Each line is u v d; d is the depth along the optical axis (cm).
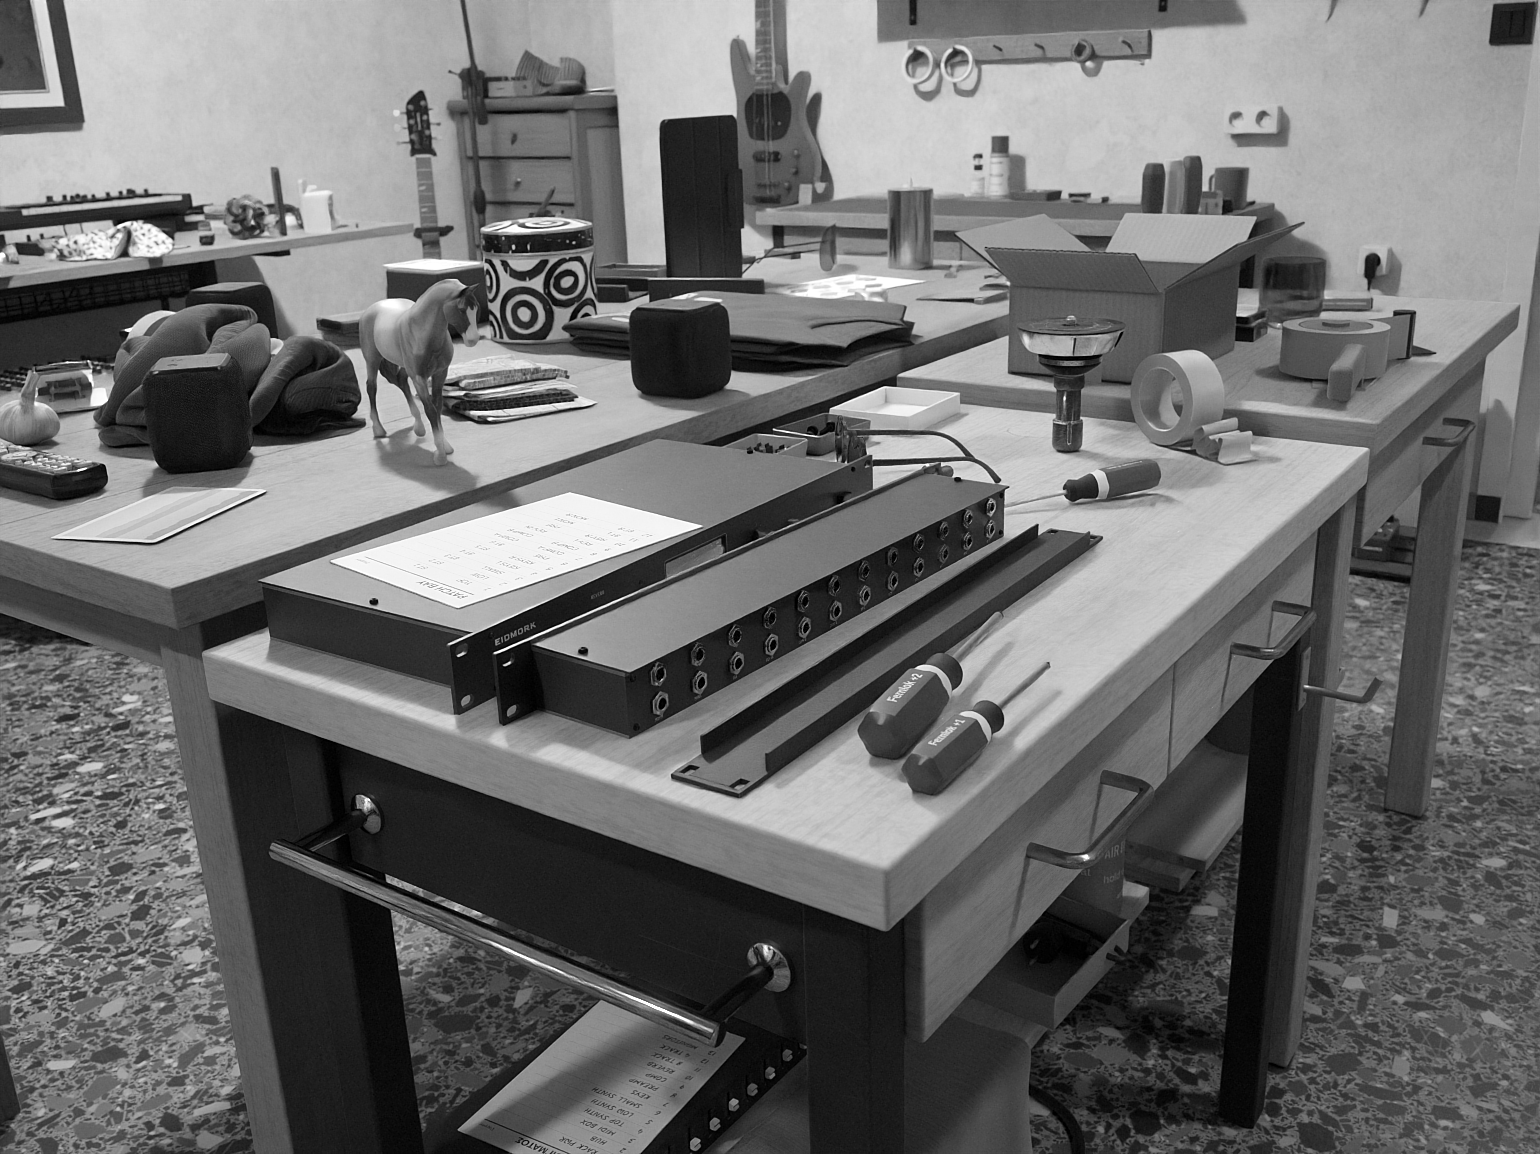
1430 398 153.0
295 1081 114.4
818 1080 76.2
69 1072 169.1
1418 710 211.0
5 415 131.5
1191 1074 162.5
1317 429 137.3
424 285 189.7
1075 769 89.2
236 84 420.5
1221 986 177.9
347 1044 103.3
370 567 95.6
